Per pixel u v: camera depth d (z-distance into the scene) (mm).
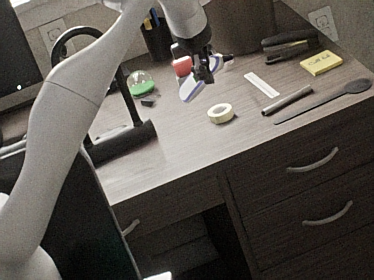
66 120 1351
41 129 1347
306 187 2045
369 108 1988
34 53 2498
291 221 2068
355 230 2124
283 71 2214
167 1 1769
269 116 2043
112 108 2326
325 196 2067
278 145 1965
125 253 1731
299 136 1970
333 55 2186
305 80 2139
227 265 2635
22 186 1326
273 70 2235
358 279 2179
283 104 2058
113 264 1730
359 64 2125
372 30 2726
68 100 1354
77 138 1367
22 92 2529
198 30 1838
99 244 1708
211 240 2838
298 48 2281
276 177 2016
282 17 2499
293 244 2093
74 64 1369
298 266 2119
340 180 2061
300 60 2238
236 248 2180
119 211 1928
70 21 2491
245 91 2184
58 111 1350
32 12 2446
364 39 2730
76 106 1356
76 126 1360
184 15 1797
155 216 1977
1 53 2305
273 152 1991
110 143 2091
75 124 1358
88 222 1687
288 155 2003
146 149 2084
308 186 2045
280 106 2056
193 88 1994
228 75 2288
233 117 2090
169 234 2806
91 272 1719
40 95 1375
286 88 2133
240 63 2327
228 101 2166
